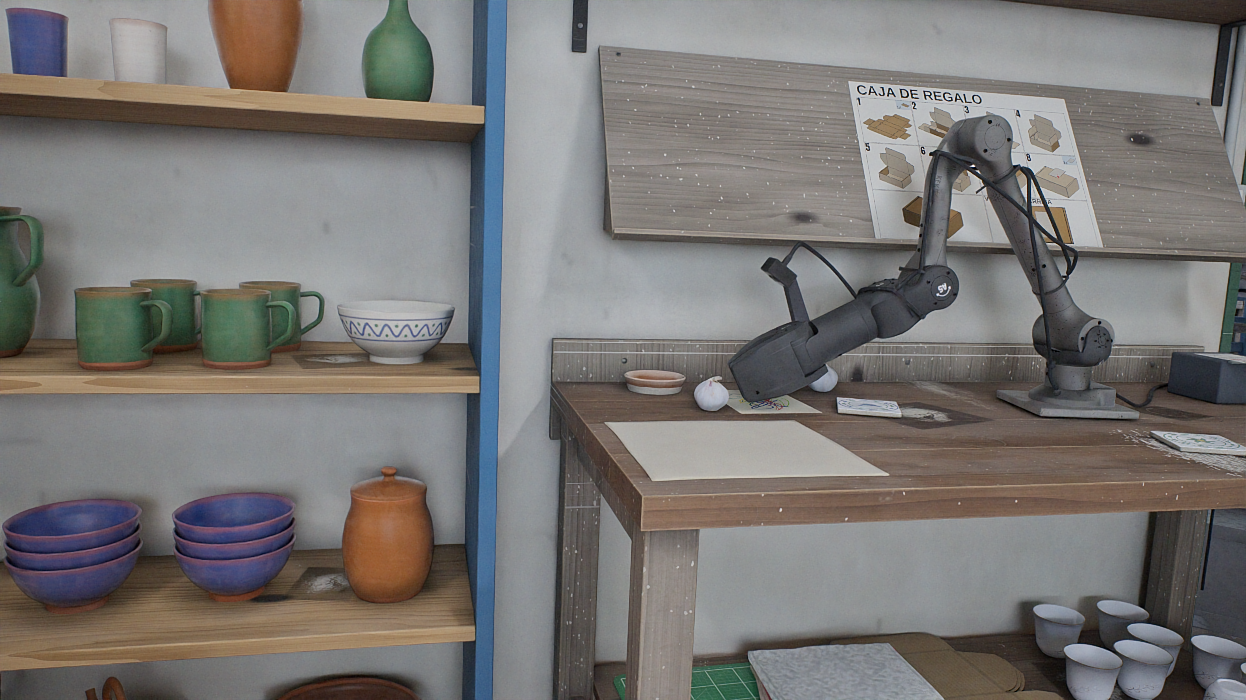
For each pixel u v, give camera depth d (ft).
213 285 4.519
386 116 3.603
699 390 4.276
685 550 3.128
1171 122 5.453
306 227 4.577
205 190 4.447
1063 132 5.229
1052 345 4.661
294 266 4.592
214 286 4.521
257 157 4.478
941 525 5.679
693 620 3.175
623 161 4.512
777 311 5.219
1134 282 5.735
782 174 4.698
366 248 4.657
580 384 4.850
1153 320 5.810
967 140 4.259
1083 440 4.007
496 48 3.646
